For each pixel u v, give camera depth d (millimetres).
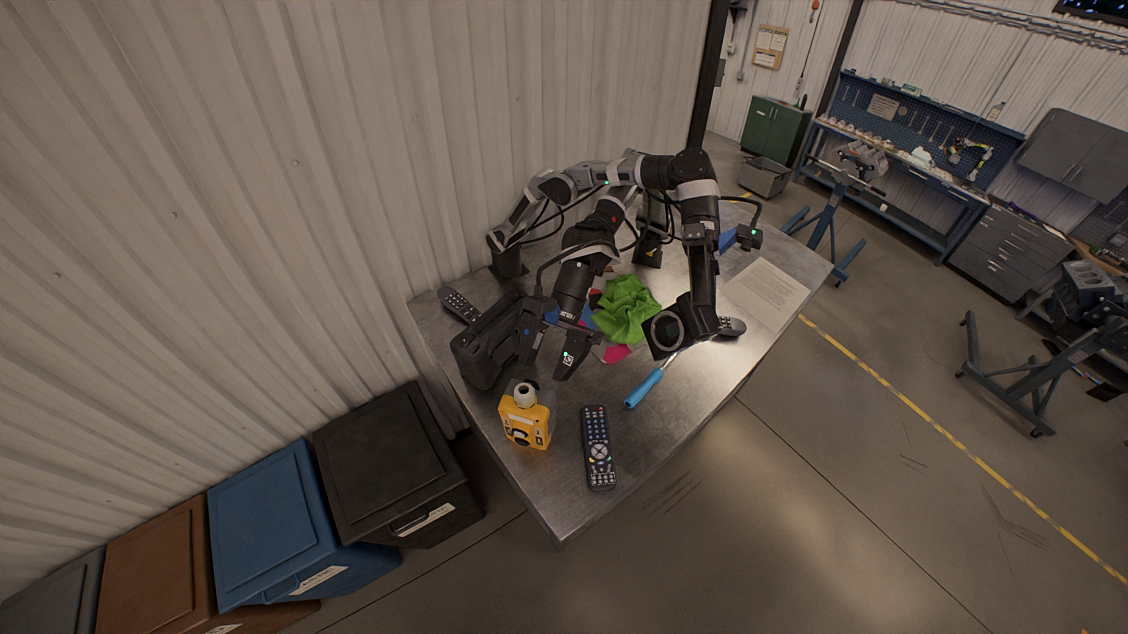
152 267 422
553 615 1001
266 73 400
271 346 696
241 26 333
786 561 1077
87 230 317
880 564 990
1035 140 1659
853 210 3435
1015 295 2112
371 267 774
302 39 404
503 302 649
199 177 415
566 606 1025
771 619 925
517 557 1157
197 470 671
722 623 942
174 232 426
